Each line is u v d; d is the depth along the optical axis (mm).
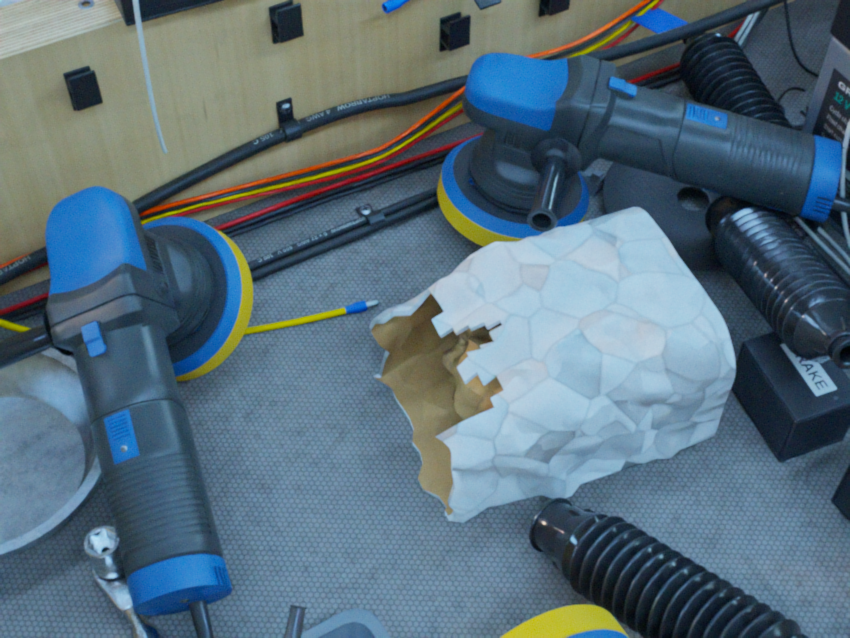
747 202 813
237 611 685
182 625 680
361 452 749
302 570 700
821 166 758
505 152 791
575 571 660
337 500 728
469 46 869
